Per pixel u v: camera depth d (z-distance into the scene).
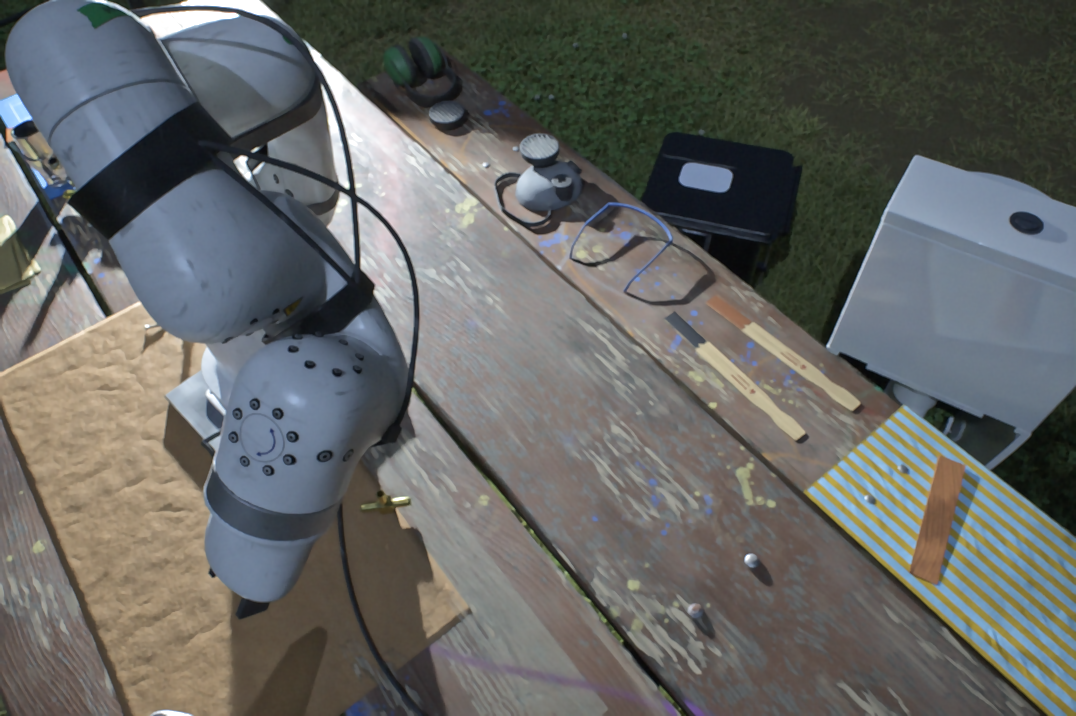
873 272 1.169
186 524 0.808
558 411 0.919
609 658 0.715
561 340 0.934
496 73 2.466
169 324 0.403
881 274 1.163
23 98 0.400
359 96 1.237
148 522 0.811
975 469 1.150
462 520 0.801
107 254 1.046
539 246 1.450
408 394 0.469
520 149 1.497
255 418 0.403
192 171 0.400
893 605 0.735
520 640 0.727
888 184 2.130
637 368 0.906
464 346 0.981
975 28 2.595
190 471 0.845
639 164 2.204
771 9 2.703
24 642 0.742
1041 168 2.180
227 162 0.423
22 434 0.881
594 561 0.770
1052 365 1.112
